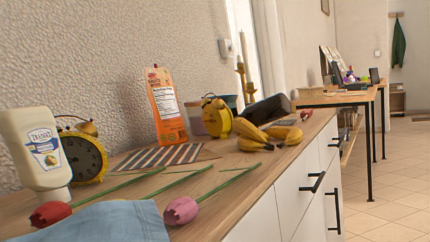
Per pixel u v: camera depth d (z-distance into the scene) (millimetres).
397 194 3281
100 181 741
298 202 944
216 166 811
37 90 792
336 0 5450
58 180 622
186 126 1380
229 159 866
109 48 1002
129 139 1073
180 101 1343
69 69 874
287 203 841
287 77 2819
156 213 509
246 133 906
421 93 7648
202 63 1511
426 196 3187
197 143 1072
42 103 803
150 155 954
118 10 1039
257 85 2715
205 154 929
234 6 2532
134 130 1095
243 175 703
